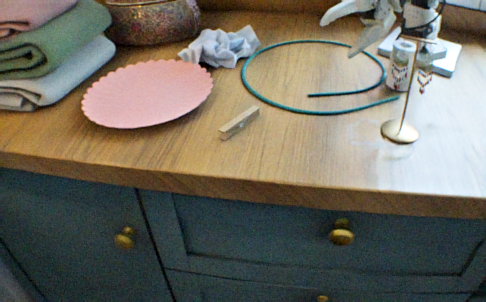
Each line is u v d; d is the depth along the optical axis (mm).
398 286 574
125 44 762
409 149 471
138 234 601
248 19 862
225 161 466
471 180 419
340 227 471
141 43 749
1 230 748
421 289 572
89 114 539
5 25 530
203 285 667
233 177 445
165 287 702
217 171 452
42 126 546
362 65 662
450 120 521
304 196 442
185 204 530
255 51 714
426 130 503
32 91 556
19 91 567
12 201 650
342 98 572
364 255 546
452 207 412
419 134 496
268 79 624
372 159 459
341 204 440
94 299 853
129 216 575
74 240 681
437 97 574
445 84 609
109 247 665
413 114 535
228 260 602
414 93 583
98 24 645
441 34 808
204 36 680
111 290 789
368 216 481
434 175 430
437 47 660
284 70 648
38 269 828
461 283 548
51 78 575
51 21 572
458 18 805
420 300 595
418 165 446
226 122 531
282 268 587
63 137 519
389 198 420
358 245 533
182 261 627
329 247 547
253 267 599
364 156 464
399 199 419
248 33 715
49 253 749
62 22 585
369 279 572
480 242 488
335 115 536
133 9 707
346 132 504
